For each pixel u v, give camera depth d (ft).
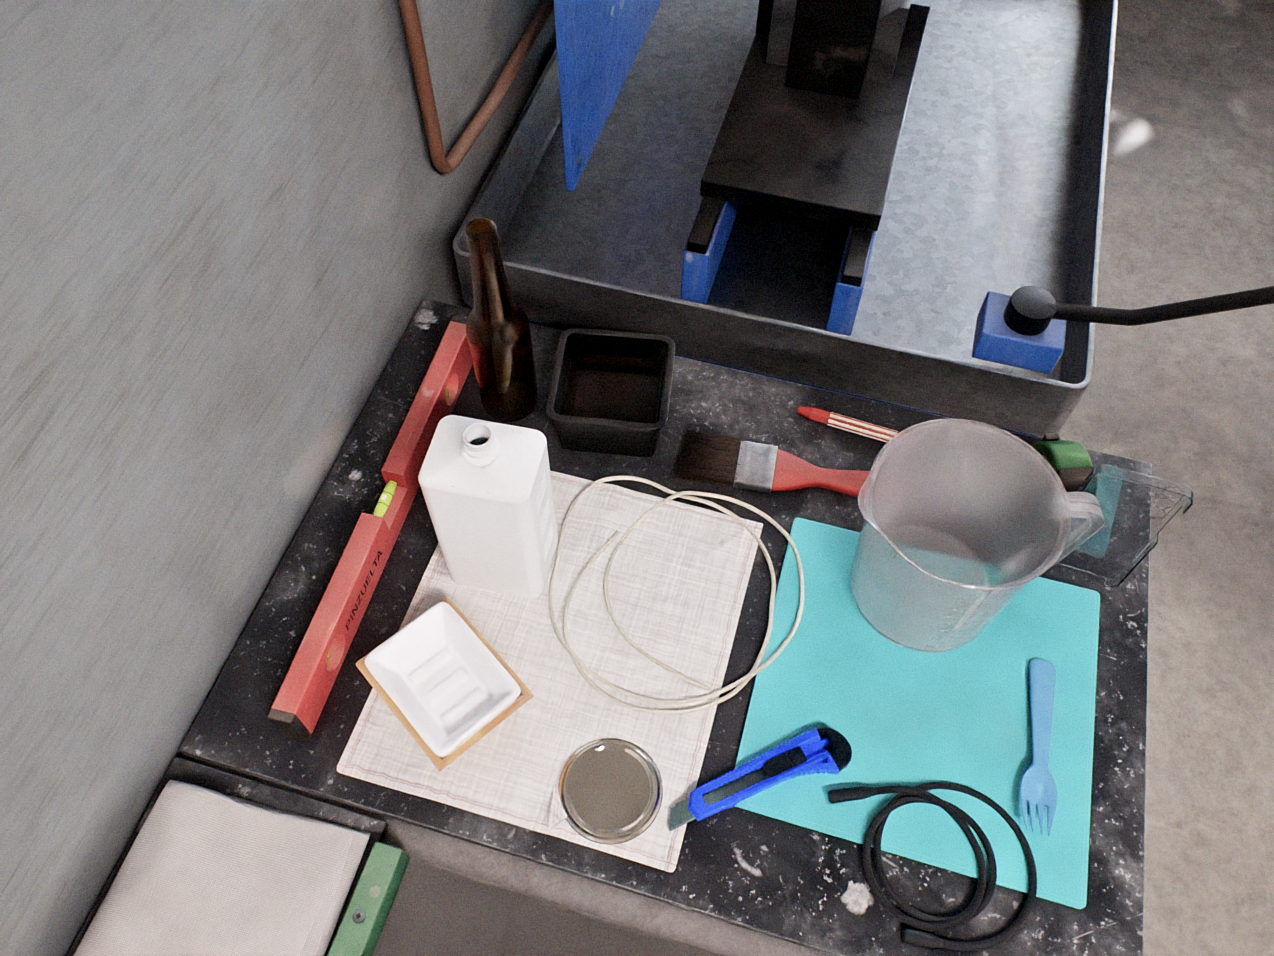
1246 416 6.657
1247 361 6.903
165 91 2.199
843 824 2.748
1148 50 8.721
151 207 2.242
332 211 3.014
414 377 3.583
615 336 3.392
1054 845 2.722
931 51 4.762
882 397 3.662
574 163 3.769
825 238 4.110
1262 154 8.014
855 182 3.670
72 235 2.037
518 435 2.709
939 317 3.884
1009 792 2.796
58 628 2.280
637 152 4.385
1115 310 3.212
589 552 3.193
